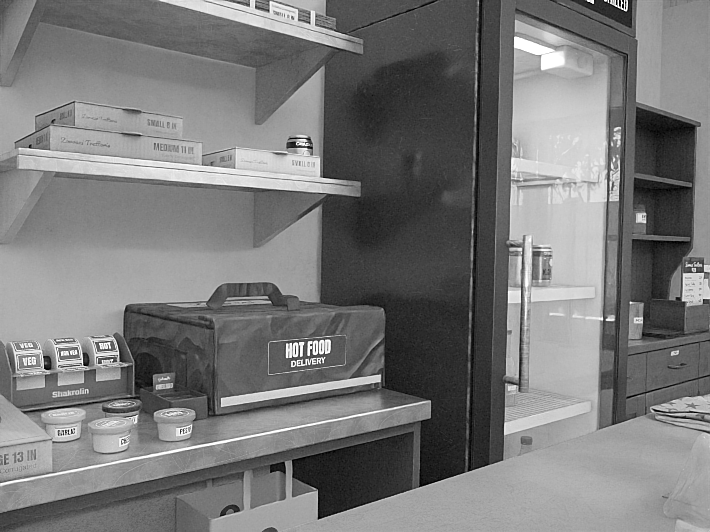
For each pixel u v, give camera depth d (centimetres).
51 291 147.2
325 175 189.4
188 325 129.4
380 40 171.5
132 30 147.5
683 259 260.0
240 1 139.9
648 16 317.2
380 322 147.3
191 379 128.5
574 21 160.7
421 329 161.3
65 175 141.7
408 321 164.6
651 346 234.1
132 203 158.3
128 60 156.3
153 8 133.4
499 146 143.8
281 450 115.5
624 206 179.6
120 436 100.6
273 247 184.6
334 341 139.0
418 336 162.1
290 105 186.4
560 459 121.5
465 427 151.0
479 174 148.9
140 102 158.6
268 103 173.4
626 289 182.0
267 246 183.3
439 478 157.2
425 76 159.5
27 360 126.5
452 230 153.5
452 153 153.3
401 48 165.6
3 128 139.7
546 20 153.3
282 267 186.8
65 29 146.9
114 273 156.2
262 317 127.5
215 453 107.1
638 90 313.4
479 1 147.5
